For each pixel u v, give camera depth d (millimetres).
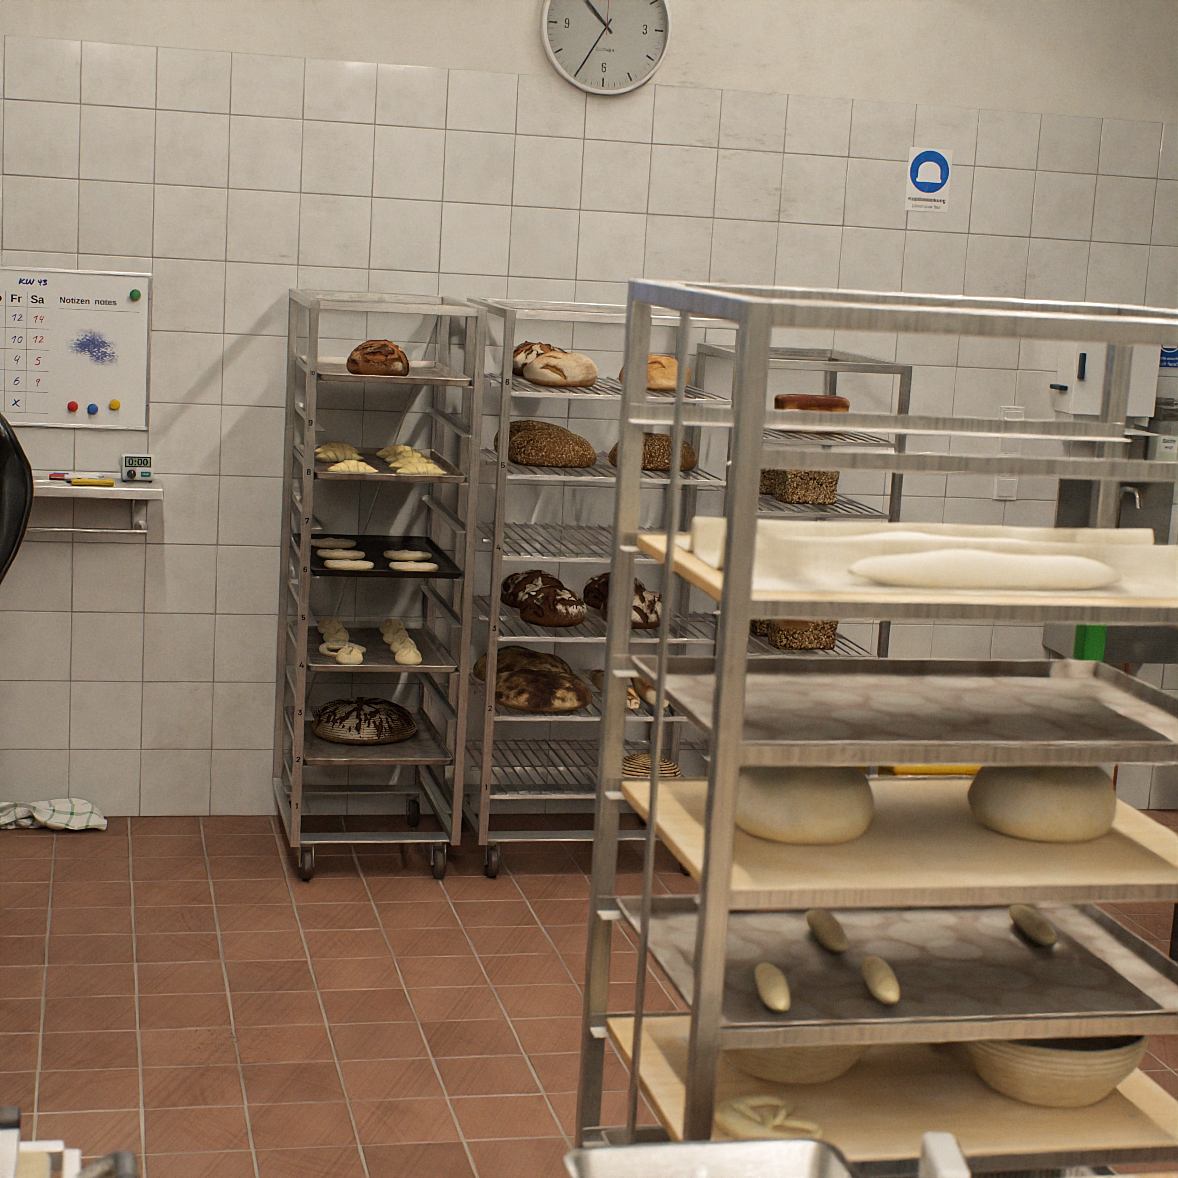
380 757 5704
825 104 6227
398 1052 4553
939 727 2268
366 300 5975
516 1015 4806
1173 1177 2089
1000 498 6574
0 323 5806
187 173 5855
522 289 6125
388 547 6022
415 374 5776
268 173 5904
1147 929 5685
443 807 5725
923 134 6311
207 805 6194
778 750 2075
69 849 5813
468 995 4909
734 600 2010
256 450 6037
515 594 5999
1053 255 6475
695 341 6270
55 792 6087
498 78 5999
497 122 6021
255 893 5539
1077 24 6356
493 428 6181
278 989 4876
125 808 6141
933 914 2572
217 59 5817
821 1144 1964
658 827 2315
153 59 5780
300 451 5865
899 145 6301
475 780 6366
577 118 6070
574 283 6156
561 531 6286
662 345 6249
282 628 6092
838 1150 1953
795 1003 2248
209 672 6124
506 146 6039
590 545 5950
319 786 6178
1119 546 2285
